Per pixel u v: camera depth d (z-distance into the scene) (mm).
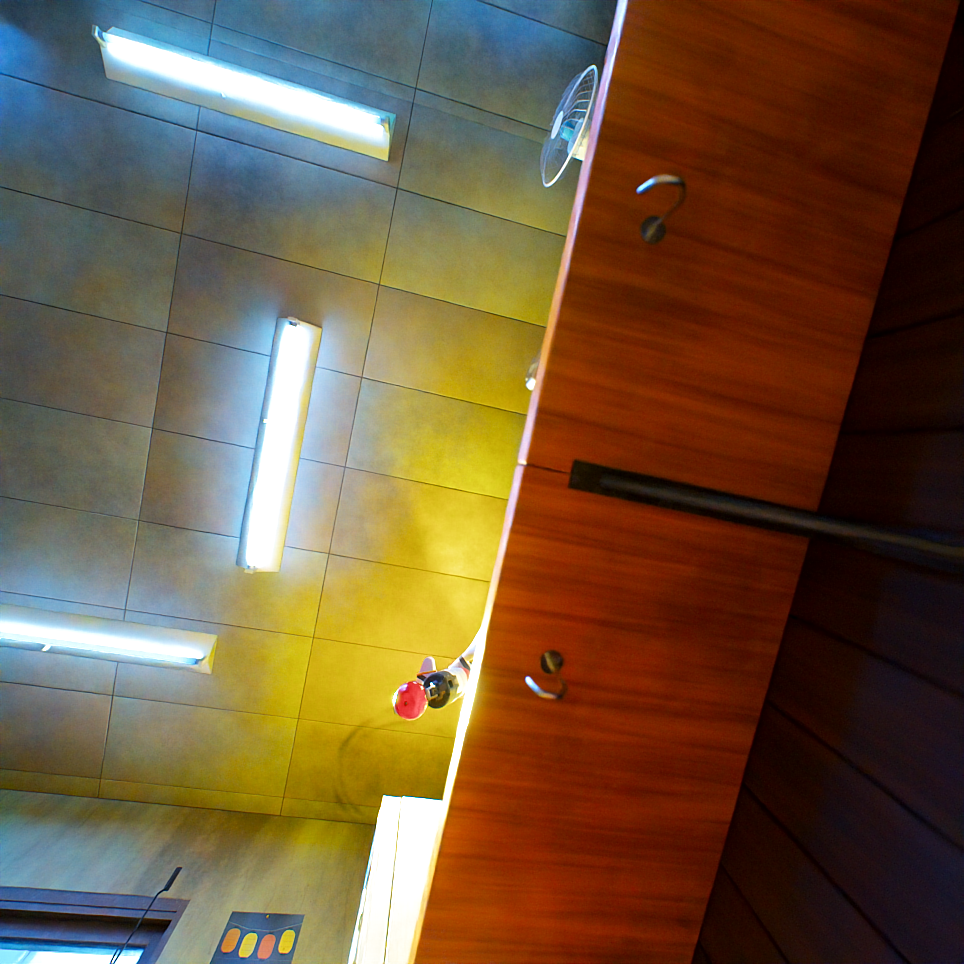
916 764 293
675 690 406
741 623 406
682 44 345
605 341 364
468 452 1877
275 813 1954
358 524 1857
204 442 1754
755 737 423
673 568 392
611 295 360
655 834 420
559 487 373
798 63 357
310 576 1858
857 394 390
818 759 359
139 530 1763
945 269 338
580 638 390
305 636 1887
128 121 1608
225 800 1922
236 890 1615
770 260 372
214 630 1838
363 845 1899
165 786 1886
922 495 322
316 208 1709
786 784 382
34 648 1754
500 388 1863
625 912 426
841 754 342
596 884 419
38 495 1708
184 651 1790
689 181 357
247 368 1742
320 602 1875
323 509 1834
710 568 396
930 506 315
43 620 1736
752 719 418
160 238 1660
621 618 392
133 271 1662
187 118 1628
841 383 391
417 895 906
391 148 1715
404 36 1678
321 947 1494
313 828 1929
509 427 1884
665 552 390
